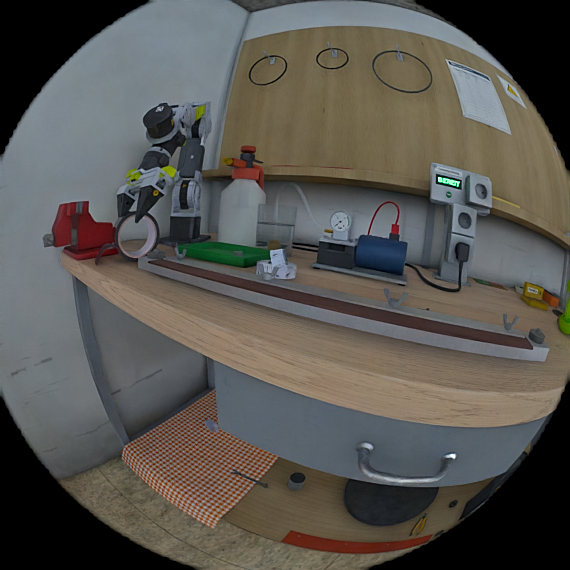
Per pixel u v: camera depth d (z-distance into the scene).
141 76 0.561
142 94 0.610
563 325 0.196
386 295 0.263
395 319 0.231
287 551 0.401
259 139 0.927
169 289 0.324
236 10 0.710
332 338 0.236
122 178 0.682
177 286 0.340
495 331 0.196
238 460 0.750
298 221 0.936
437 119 0.616
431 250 0.742
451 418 0.150
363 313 0.242
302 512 0.522
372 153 0.756
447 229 0.543
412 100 0.638
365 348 0.219
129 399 0.825
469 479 0.155
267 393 0.265
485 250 0.644
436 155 0.655
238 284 0.300
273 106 0.874
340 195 0.851
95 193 0.603
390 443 0.208
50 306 0.507
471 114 0.535
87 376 0.642
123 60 0.443
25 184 0.333
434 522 0.300
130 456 0.623
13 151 0.205
